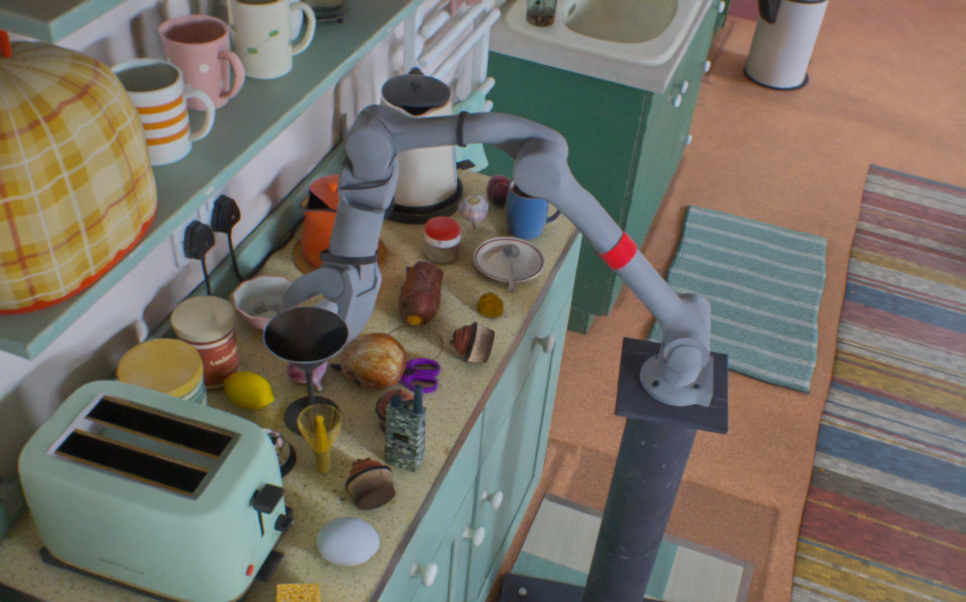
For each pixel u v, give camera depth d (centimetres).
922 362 304.7
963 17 503.7
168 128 113.3
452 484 150.6
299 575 126.8
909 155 397.0
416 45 194.2
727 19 475.3
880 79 443.9
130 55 124.9
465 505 165.3
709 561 243.2
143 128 105.2
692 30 260.2
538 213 178.7
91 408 118.4
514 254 178.3
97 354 137.3
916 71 453.3
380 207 136.5
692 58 297.5
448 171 181.5
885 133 408.3
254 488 115.2
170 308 151.7
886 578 244.1
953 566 248.8
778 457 270.8
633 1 282.6
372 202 135.8
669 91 268.5
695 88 333.2
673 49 249.3
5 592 123.5
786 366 296.6
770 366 295.9
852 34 476.1
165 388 131.3
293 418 145.1
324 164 185.0
